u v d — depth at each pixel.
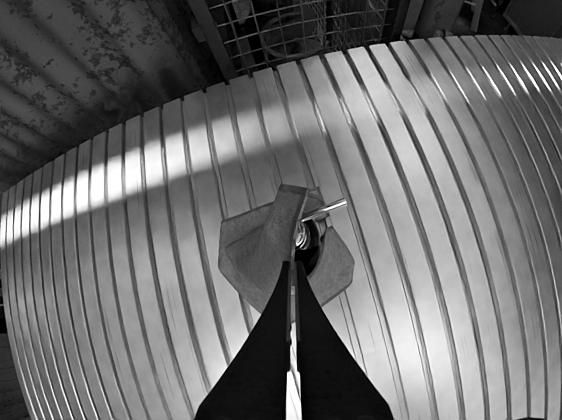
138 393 0.328
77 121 0.462
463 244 0.331
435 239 0.338
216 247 0.369
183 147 0.413
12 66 0.266
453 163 0.360
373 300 0.330
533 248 0.312
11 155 0.441
